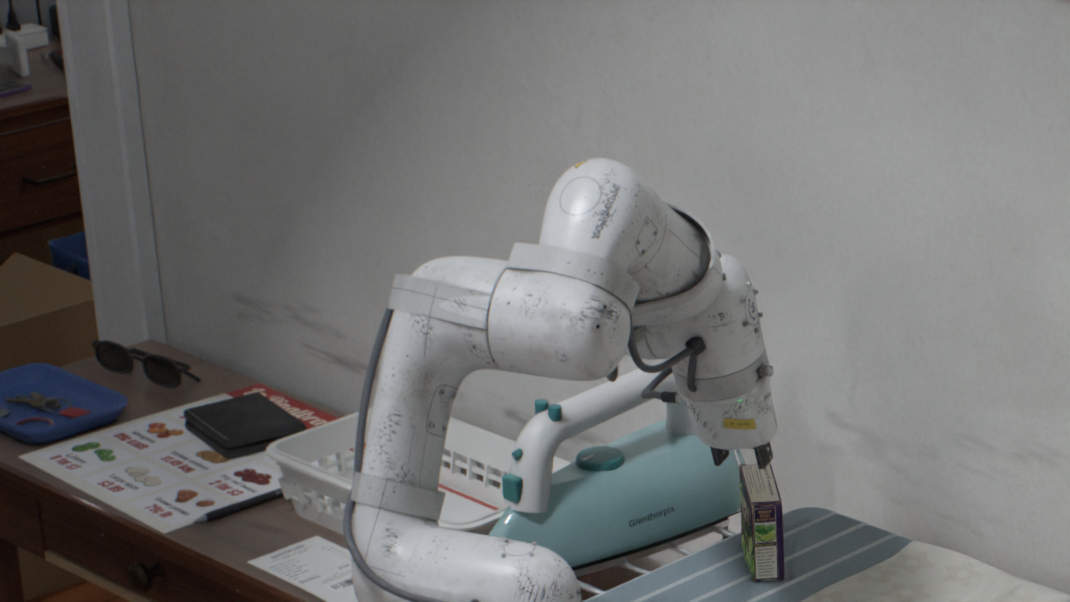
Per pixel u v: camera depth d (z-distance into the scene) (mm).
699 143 2527
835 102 2400
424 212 2822
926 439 2458
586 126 2620
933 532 2489
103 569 2856
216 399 3010
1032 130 2266
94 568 2867
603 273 1997
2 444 2894
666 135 2552
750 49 2447
